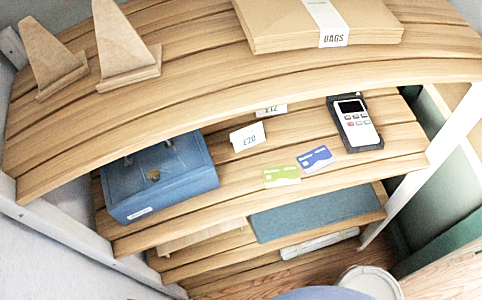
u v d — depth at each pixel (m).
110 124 0.380
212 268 1.064
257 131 0.691
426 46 0.362
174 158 0.639
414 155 0.688
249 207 0.703
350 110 0.684
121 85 0.386
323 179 0.698
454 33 0.364
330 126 0.716
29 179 0.382
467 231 0.774
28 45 0.323
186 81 0.379
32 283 0.467
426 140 0.691
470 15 0.566
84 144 0.380
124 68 0.379
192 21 0.401
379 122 0.707
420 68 0.356
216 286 1.424
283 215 1.061
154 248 1.091
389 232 1.336
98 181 0.749
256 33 0.343
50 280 0.525
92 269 0.709
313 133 0.716
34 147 0.390
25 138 0.396
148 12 0.416
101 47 0.338
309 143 0.713
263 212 1.067
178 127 0.369
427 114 0.829
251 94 0.367
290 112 0.739
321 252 1.404
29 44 0.322
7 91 0.443
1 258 0.399
